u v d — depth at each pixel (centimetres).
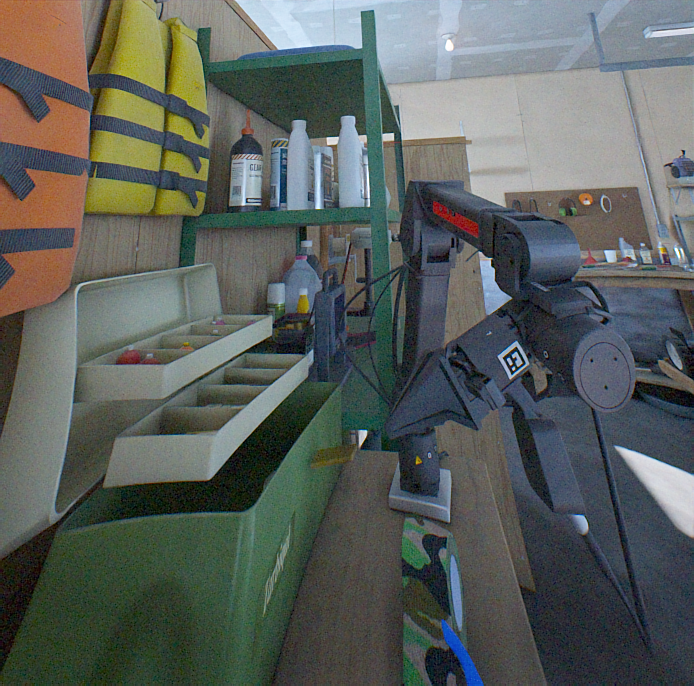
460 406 43.0
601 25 373.5
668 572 226.5
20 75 51.7
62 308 59.7
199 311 90.8
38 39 56.3
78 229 60.4
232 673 46.6
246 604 47.6
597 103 464.5
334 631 55.5
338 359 114.2
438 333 70.1
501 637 55.9
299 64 113.1
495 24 364.7
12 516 54.1
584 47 419.9
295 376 75.6
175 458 52.5
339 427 77.1
